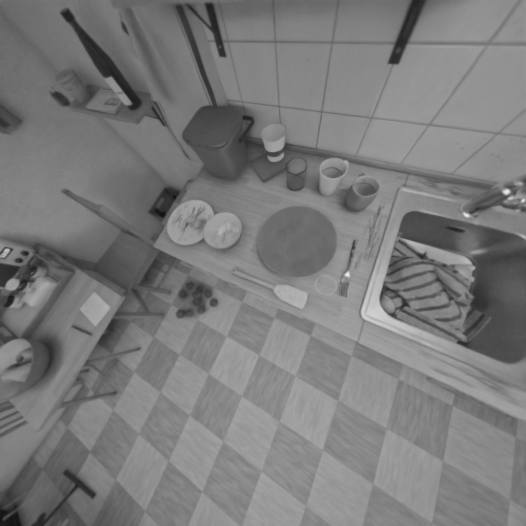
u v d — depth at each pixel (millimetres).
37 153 948
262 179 685
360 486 1028
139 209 1558
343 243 566
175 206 1273
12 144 870
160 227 1824
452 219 533
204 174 763
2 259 913
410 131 501
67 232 1176
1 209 909
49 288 886
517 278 488
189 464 1202
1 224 926
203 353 1407
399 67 401
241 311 1456
